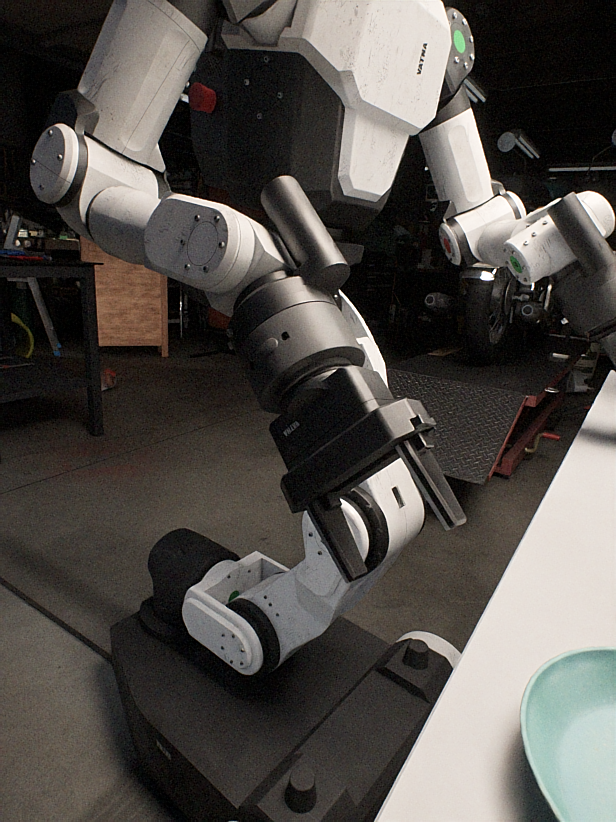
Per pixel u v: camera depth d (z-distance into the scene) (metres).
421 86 0.656
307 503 0.370
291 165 0.623
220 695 0.945
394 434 0.319
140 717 0.907
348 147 0.621
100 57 0.505
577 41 3.649
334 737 0.853
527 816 0.206
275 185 0.400
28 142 5.232
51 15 3.256
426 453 0.338
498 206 0.861
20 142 5.169
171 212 0.407
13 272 2.118
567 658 0.259
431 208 9.303
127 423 2.851
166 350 4.615
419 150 6.532
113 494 2.037
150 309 4.464
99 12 3.167
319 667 1.025
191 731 0.871
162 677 0.976
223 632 0.916
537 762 0.211
